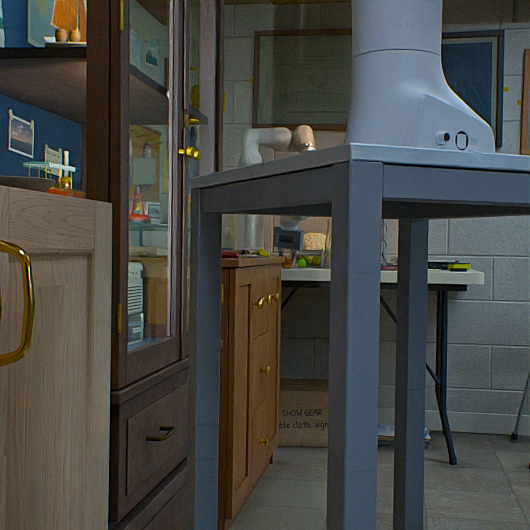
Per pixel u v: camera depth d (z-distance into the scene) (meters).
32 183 1.123
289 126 3.840
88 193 1.419
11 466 0.951
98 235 1.185
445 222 3.760
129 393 1.463
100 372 1.205
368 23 0.992
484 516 2.587
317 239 3.658
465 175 0.804
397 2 0.975
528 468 3.166
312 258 3.637
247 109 3.886
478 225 3.738
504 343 3.736
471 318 3.755
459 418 3.765
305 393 3.419
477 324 3.752
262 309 2.730
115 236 1.416
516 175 0.830
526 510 2.657
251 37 3.877
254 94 3.861
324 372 3.866
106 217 1.216
